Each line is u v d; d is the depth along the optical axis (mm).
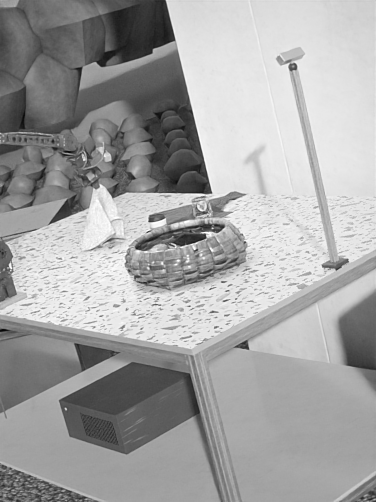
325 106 4246
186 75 4752
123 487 3851
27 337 5110
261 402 4276
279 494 3539
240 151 4673
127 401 4168
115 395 4255
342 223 3830
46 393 4915
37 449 4341
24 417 4699
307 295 3290
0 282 3836
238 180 4743
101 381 4434
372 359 4526
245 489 3628
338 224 3830
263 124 4521
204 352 3048
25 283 4071
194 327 3165
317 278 3322
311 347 4769
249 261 3661
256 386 4438
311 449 3791
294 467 3694
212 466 3848
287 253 3644
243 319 3131
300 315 4751
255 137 4580
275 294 3274
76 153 4151
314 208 4114
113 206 4278
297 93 3262
